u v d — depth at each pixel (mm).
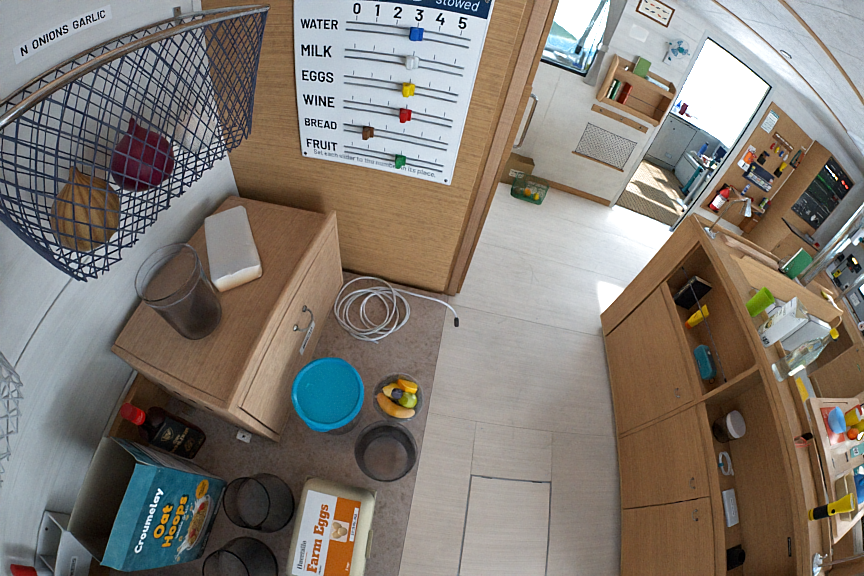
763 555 450
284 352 391
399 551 342
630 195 3244
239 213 413
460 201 486
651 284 1405
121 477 193
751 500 613
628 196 3209
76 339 211
